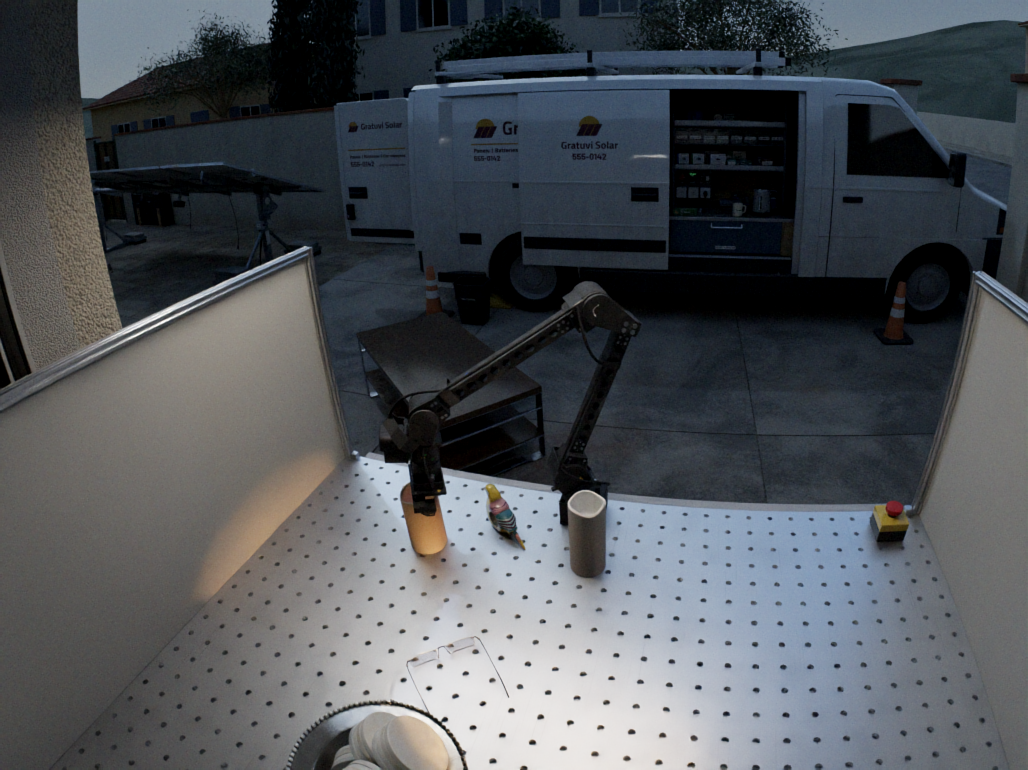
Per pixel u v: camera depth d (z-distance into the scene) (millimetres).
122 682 538
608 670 746
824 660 708
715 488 2349
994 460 749
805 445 2600
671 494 2333
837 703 617
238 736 532
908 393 2954
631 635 819
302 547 1000
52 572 489
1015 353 737
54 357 639
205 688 603
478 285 4421
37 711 356
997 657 555
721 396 3157
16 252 577
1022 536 607
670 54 4389
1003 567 633
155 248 6832
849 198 3710
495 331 4202
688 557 1003
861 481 2259
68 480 565
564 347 3909
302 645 749
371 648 769
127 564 638
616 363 1062
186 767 441
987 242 3551
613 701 684
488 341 4026
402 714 579
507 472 2531
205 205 8190
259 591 856
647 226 4092
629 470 2527
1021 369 711
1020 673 480
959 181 3330
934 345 3519
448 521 1125
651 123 3945
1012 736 423
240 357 990
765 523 1077
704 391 3228
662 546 1040
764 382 3278
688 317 4360
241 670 663
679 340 3952
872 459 2406
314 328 1240
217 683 622
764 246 4067
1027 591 546
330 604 857
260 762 497
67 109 662
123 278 5436
